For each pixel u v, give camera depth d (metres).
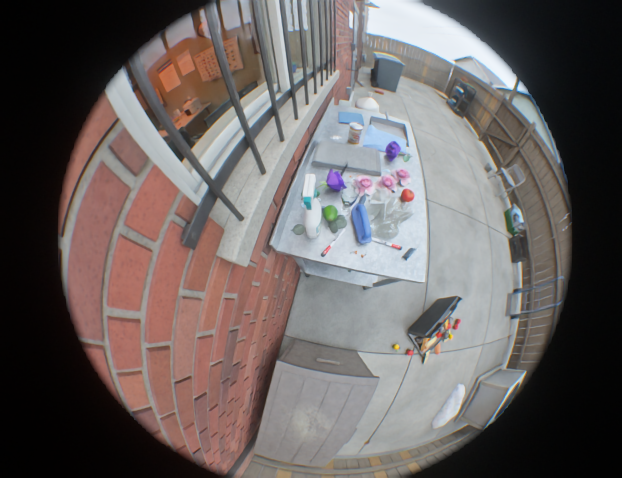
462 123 2.586
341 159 0.741
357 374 0.682
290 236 0.638
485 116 1.756
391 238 0.621
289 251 0.617
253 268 0.504
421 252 0.595
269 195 0.400
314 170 0.747
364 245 0.615
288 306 1.227
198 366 0.235
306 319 1.290
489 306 1.132
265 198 0.382
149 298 0.143
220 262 0.324
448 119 2.534
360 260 0.597
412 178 0.725
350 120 0.891
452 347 1.054
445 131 2.263
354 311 1.299
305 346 1.071
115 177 0.069
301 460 0.310
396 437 0.636
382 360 1.117
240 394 0.455
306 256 0.609
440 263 1.393
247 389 0.549
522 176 1.024
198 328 0.264
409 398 0.899
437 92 3.360
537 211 0.781
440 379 0.925
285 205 0.606
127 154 0.075
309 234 0.590
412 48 2.249
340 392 0.596
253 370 0.617
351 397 0.578
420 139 2.072
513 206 1.314
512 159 1.291
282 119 0.462
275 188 0.424
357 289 1.363
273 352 1.004
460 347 1.031
